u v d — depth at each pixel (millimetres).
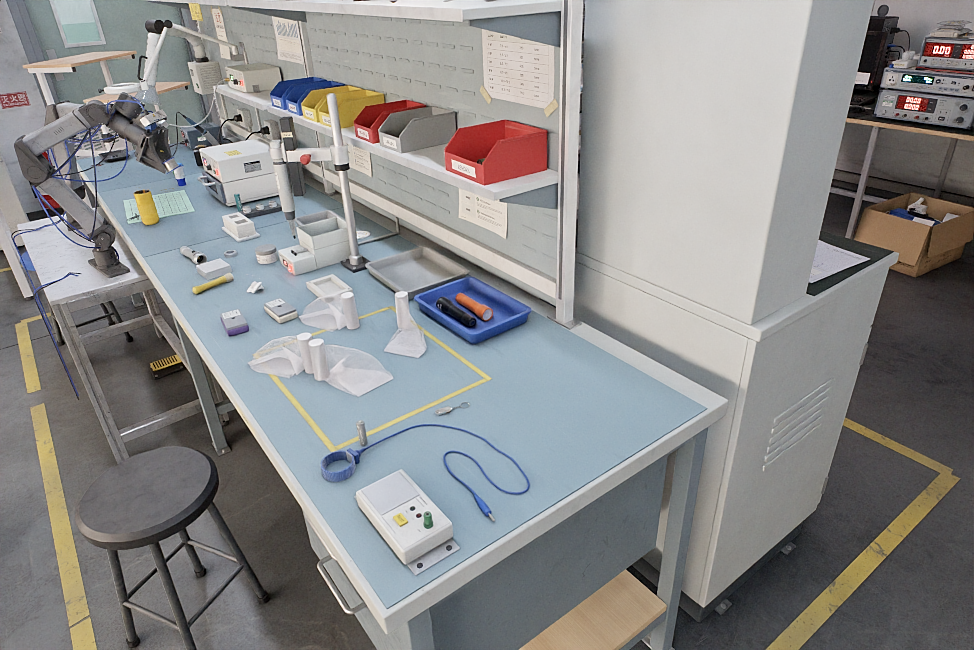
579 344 1405
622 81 1277
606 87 1315
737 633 1626
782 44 1000
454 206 1748
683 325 1354
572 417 1182
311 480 1062
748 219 1147
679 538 1373
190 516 1417
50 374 2829
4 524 2053
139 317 2976
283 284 1735
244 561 1671
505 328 1456
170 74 4806
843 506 1982
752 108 1074
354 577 899
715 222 1206
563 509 1002
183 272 1831
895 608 1670
